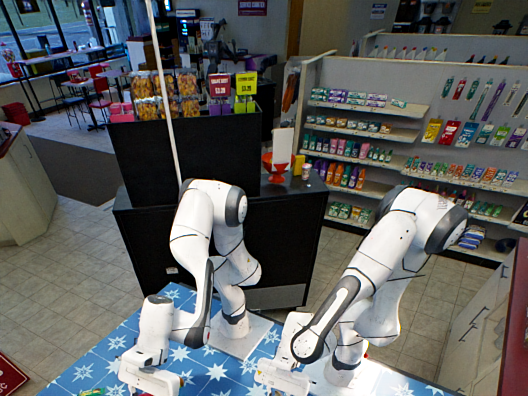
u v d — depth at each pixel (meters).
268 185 1.959
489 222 3.110
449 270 3.121
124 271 3.290
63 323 2.819
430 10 4.427
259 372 0.978
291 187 1.931
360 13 5.103
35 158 3.965
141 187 1.736
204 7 6.144
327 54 2.939
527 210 2.700
